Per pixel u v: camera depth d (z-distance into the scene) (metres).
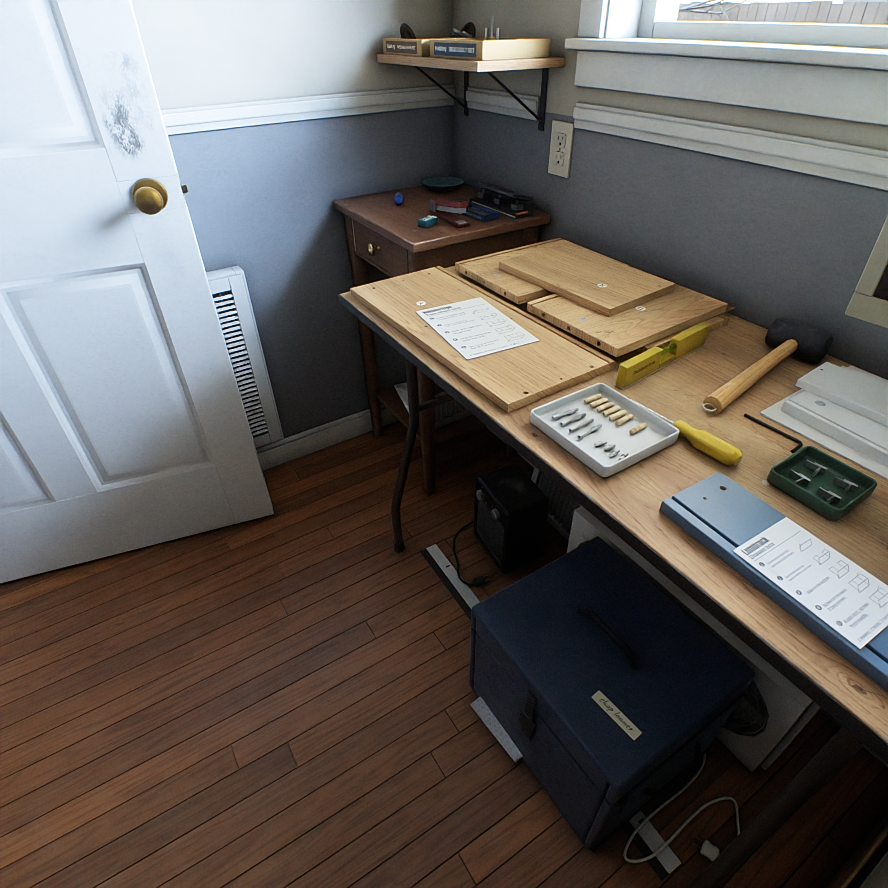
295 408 1.805
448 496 1.739
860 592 0.526
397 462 1.873
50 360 1.197
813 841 0.994
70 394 1.254
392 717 1.193
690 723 0.878
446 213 1.369
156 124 1.022
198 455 1.467
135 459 1.406
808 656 0.494
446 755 1.130
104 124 0.994
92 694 1.237
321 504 1.717
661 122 1.033
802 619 0.518
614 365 0.907
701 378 0.873
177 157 1.269
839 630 0.494
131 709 1.210
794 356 0.920
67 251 1.089
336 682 1.258
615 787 0.810
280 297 1.582
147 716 1.197
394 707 1.211
